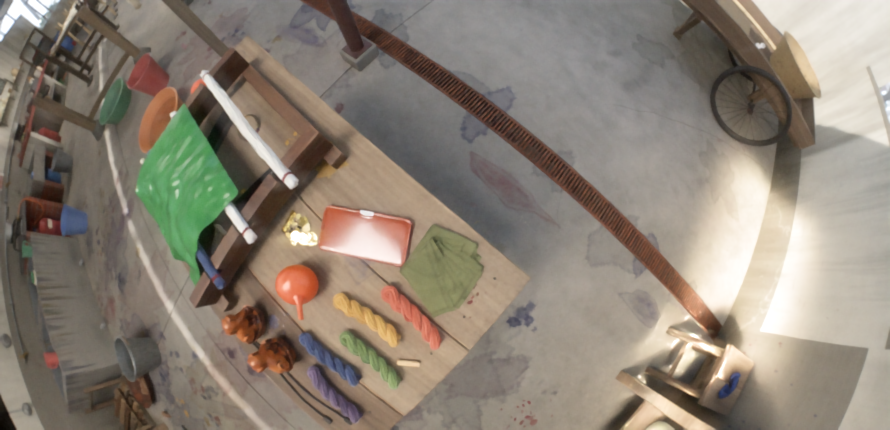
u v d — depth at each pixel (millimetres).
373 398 424
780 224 1094
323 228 458
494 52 1379
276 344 411
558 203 1262
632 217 1261
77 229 1003
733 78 1462
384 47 1379
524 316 1180
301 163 414
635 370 1138
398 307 435
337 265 460
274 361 373
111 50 1448
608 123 1334
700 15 1033
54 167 919
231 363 1089
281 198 425
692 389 802
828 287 538
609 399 1113
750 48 868
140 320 1069
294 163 397
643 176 1296
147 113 1141
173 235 377
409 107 1316
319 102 506
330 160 457
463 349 444
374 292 455
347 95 1321
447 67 1356
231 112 402
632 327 1175
